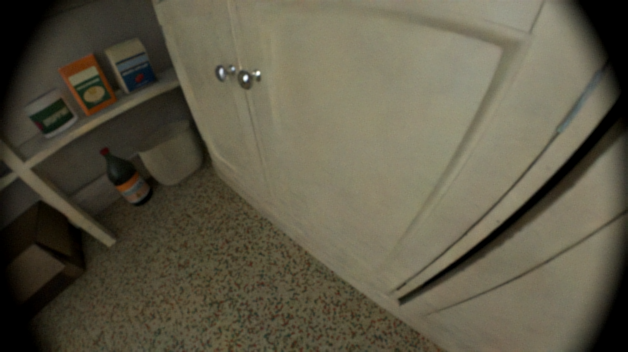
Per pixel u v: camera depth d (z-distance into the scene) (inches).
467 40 4.69
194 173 36.27
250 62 11.58
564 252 4.90
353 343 18.41
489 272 8.08
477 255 8.57
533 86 3.99
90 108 18.29
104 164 28.09
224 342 18.24
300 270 24.14
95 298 19.52
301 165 15.26
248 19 9.41
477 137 5.93
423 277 12.87
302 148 13.88
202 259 24.80
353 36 7.01
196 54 15.83
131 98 20.68
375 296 20.09
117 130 27.77
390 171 9.97
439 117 6.78
